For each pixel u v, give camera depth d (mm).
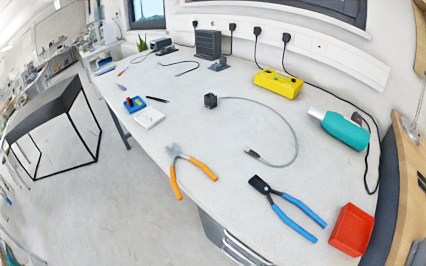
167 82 703
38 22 2036
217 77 730
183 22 1044
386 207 261
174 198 1134
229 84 679
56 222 779
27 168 1087
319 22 550
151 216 1017
